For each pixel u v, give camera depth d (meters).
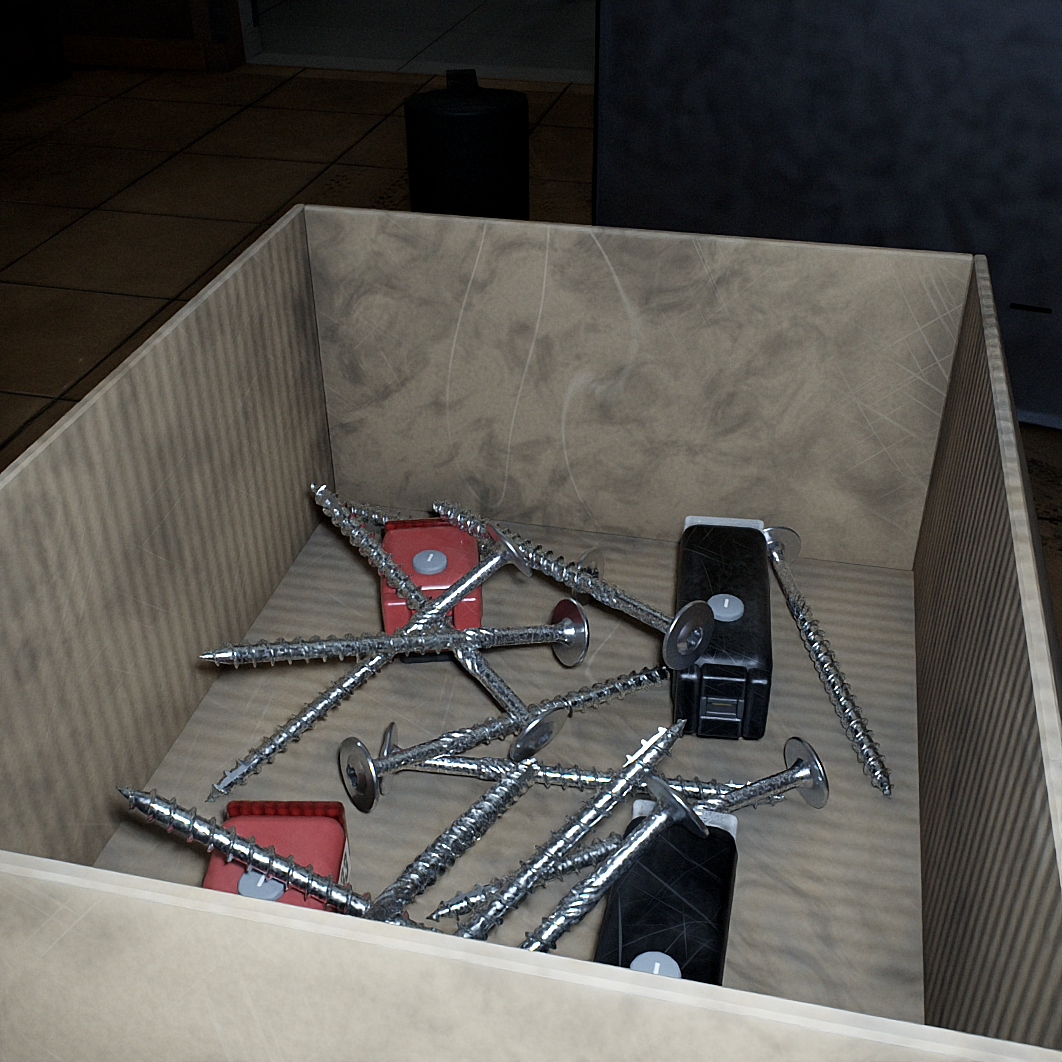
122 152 2.650
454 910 0.347
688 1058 0.187
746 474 0.476
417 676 0.436
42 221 2.322
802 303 0.434
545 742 0.386
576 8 3.718
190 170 2.550
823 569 0.485
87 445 0.338
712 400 0.462
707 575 0.419
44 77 3.112
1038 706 0.236
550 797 0.389
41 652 0.328
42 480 0.320
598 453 0.486
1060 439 1.636
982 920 0.263
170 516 0.388
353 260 0.465
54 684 0.336
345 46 3.373
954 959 0.290
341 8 3.753
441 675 0.436
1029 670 0.246
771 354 0.447
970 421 0.375
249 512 0.445
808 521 0.481
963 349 0.413
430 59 3.253
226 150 2.653
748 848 0.371
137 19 3.148
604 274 0.445
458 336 0.472
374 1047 0.199
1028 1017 0.213
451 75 2.095
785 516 0.482
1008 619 0.275
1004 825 0.252
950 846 0.316
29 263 2.158
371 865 0.367
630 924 0.303
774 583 0.478
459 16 3.649
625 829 0.367
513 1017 0.192
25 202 2.409
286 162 2.585
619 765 0.400
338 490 0.525
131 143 2.700
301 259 0.463
